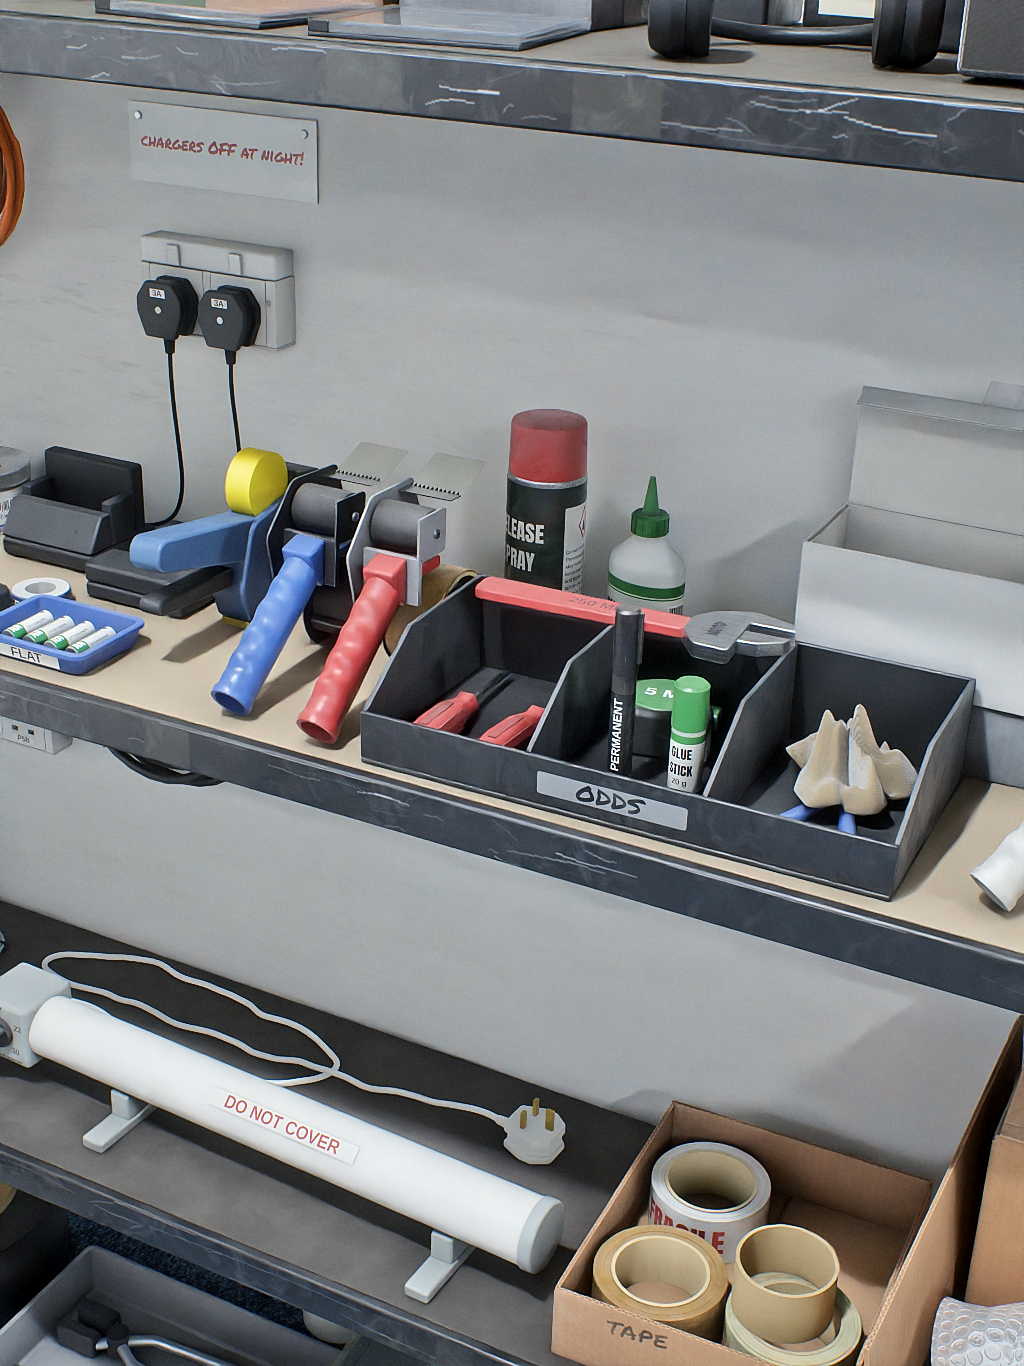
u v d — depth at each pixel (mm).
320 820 1852
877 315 1394
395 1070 1830
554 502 1457
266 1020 1900
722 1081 1738
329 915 1896
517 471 1459
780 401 1456
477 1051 1870
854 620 1343
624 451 1537
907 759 1294
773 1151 1658
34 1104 1766
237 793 1892
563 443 1440
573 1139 1742
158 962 1980
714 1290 1491
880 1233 1625
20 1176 1704
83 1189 1667
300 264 1617
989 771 1341
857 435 1394
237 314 1594
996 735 1328
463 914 1810
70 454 1703
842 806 1264
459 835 1306
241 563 1527
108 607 1593
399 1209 1572
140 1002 1912
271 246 1620
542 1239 1522
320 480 1486
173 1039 1866
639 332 1490
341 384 1644
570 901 1742
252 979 1985
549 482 1451
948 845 1260
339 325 1622
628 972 1741
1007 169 965
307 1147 1607
